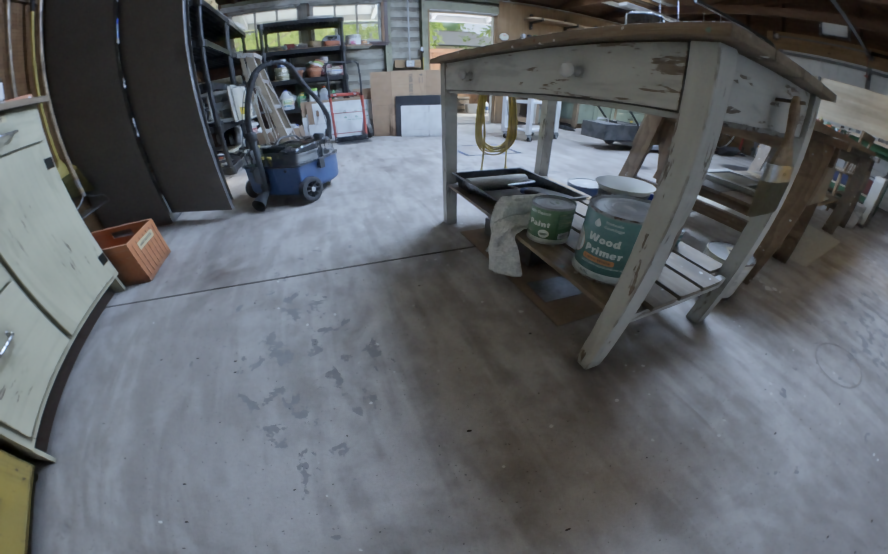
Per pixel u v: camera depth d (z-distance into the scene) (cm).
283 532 33.1
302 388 63.6
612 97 41.9
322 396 62.0
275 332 79.3
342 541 33.2
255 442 50.0
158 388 58.3
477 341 77.7
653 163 255.8
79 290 65.0
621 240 57.0
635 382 63.4
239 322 82.0
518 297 93.0
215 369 66.2
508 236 85.9
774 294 87.8
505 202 88.9
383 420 57.4
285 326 81.5
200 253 117.3
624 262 59.8
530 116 296.1
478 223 137.8
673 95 32.7
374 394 63.2
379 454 50.3
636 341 75.0
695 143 32.6
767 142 85.2
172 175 131.5
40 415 33.6
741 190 120.6
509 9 344.6
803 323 73.0
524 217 90.6
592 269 64.7
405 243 122.6
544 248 78.5
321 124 339.6
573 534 33.8
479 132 119.6
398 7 316.0
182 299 90.1
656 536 30.1
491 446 52.0
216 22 197.3
